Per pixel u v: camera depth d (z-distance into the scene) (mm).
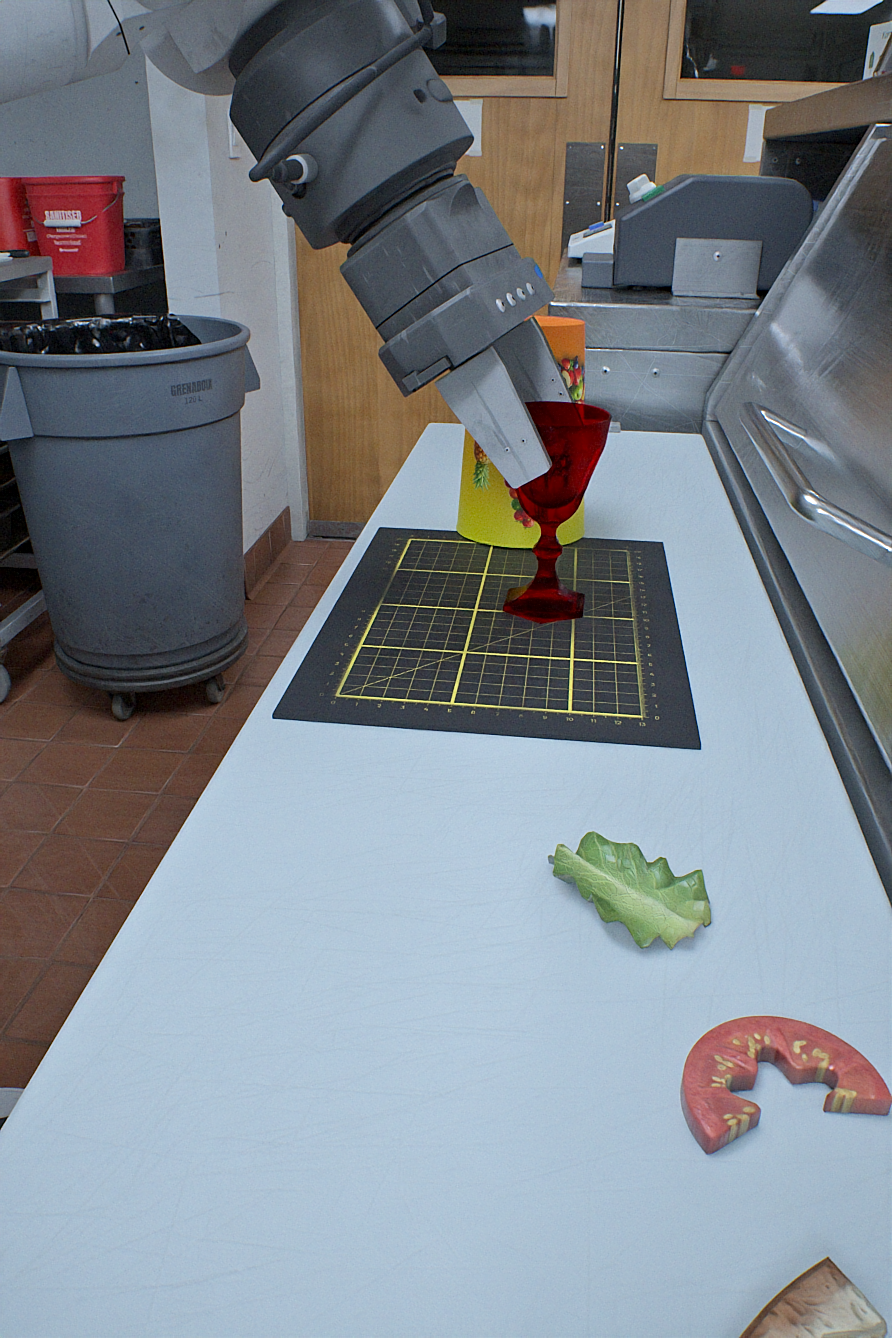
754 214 918
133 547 2050
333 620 504
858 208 736
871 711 393
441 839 348
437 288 422
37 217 2467
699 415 918
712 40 6877
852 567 469
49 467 1974
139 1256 212
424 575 559
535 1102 250
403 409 3170
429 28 412
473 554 589
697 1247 215
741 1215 222
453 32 7055
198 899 318
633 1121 245
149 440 1958
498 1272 210
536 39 7011
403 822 356
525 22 6971
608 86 2696
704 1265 211
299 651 478
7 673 2325
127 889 1770
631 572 567
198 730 2266
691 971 291
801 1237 217
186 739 2230
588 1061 262
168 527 2060
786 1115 246
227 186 2544
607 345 897
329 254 2986
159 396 1919
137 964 291
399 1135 241
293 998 281
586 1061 262
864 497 492
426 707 426
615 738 404
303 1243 215
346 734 410
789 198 908
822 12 6712
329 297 3043
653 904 311
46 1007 1517
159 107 2363
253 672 2524
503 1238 217
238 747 400
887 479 476
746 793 374
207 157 2402
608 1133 242
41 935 1660
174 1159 234
